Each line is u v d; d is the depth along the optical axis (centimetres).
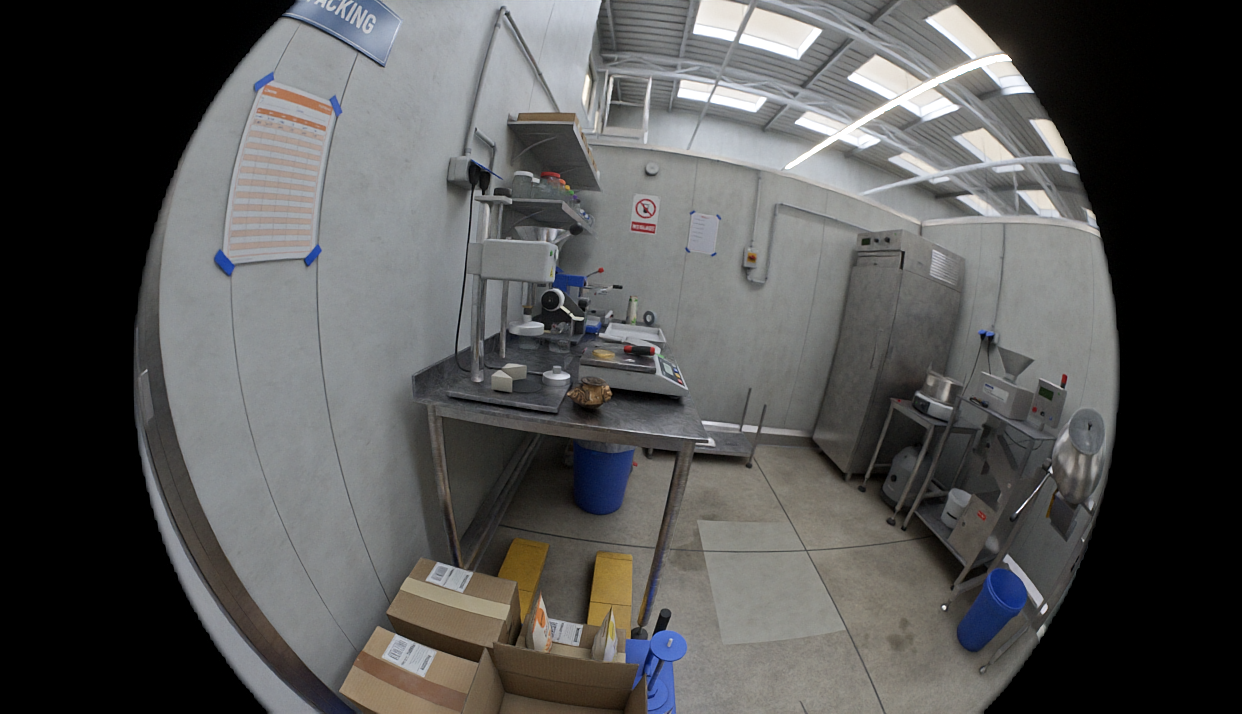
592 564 142.6
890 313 190.2
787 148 848.0
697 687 86.8
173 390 17.0
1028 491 96.0
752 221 238.6
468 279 113.3
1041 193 389.9
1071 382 79.6
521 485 192.5
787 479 230.4
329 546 51.5
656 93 754.5
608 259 250.6
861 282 225.1
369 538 66.5
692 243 245.0
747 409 279.8
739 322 260.3
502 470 177.1
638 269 252.0
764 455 264.7
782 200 232.6
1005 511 98.6
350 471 61.3
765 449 275.3
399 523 81.0
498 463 169.7
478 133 90.3
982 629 66.2
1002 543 106.1
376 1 28.3
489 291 133.9
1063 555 51.3
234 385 30.3
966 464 167.1
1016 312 130.4
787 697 79.0
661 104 819.6
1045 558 69.0
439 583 73.0
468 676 50.7
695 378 273.8
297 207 37.4
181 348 18.6
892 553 149.2
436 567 77.8
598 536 161.4
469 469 132.5
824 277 247.3
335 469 56.2
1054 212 391.5
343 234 51.3
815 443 282.0
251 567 28.5
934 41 220.3
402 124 57.7
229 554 24.0
